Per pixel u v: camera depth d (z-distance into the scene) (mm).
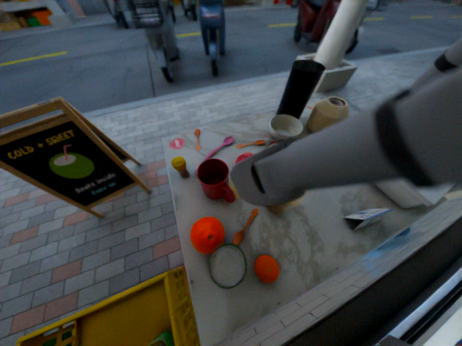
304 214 365
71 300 801
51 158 700
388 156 86
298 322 521
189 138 519
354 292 539
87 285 842
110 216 1079
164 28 1747
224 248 225
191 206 377
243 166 207
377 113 89
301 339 418
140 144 1501
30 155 648
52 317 756
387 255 682
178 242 982
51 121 661
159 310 507
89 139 746
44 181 738
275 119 509
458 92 60
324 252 317
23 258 913
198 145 496
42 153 670
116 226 1039
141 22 1655
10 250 938
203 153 479
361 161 101
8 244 958
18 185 1226
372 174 101
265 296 275
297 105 473
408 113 76
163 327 482
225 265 211
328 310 511
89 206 958
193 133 533
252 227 347
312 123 517
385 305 458
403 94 94
